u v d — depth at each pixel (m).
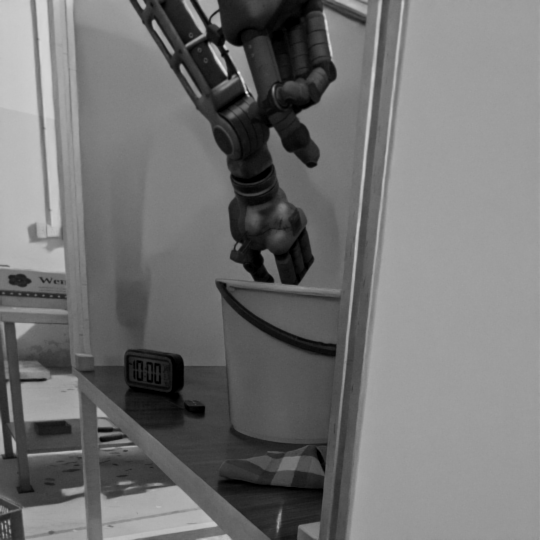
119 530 2.149
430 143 0.382
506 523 0.577
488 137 0.407
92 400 1.303
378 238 0.390
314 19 0.790
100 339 1.435
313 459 0.740
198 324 1.560
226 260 1.544
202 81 0.885
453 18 0.361
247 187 1.006
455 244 0.422
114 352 1.464
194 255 1.494
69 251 1.300
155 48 1.296
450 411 0.478
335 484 0.475
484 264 0.445
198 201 1.455
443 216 0.408
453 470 0.505
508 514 0.574
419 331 0.431
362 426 0.431
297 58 0.825
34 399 3.960
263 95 0.788
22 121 4.479
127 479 2.664
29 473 2.619
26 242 4.754
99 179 1.320
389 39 0.359
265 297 0.839
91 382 1.247
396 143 0.368
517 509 0.580
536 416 0.546
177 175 1.408
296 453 0.756
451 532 0.533
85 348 1.386
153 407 1.081
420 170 0.385
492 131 0.407
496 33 0.382
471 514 0.540
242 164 0.975
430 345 0.442
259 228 1.059
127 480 2.651
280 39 0.838
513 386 0.513
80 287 1.343
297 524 0.627
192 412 1.072
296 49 0.822
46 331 5.054
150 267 1.444
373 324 0.406
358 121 0.394
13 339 2.205
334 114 1.576
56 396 4.106
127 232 1.389
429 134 0.380
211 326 1.582
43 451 2.418
